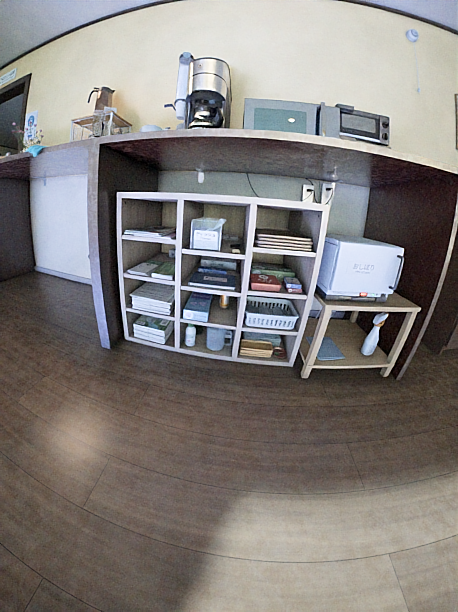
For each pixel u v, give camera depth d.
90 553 0.147
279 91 1.021
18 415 0.398
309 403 0.579
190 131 0.585
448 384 0.494
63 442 0.371
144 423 0.495
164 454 0.403
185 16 0.995
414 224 0.660
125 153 0.801
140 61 1.120
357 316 1.026
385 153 0.482
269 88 1.028
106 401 0.551
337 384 0.651
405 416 0.432
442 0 0.469
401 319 0.672
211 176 1.203
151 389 0.640
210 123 0.734
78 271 1.542
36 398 0.481
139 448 0.410
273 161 0.808
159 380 0.690
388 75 0.843
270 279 0.803
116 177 0.793
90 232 0.722
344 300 0.651
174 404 0.585
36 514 0.182
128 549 0.171
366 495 0.245
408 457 0.299
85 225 1.440
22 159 0.762
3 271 1.299
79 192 1.397
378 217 0.927
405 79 0.819
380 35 0.782
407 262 0.689
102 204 0.725
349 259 0.597
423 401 0.464
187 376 0.726
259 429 0.494
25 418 0.398
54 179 1.424
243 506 0.275
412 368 0.646
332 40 0.870
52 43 1.189
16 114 2.439
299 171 0.926
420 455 0.289
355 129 0.829
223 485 0.327
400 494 0.217
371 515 0.197
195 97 0.744
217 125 0.729
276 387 0.672
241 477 0.347
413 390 0.528
